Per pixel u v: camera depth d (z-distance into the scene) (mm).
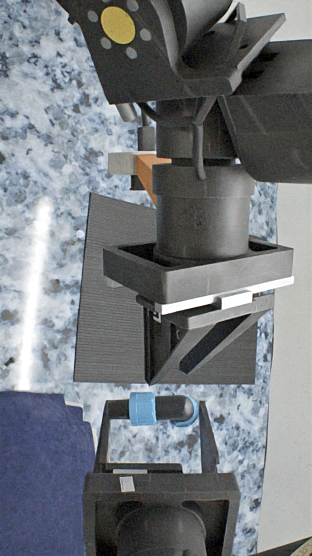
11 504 554
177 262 262
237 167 246
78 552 593
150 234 781
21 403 605
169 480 286
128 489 276
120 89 223
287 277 287
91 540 286
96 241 723
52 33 714
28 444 583
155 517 270
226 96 205
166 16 181
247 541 846
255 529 860
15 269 650
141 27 186
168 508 277
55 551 576
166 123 230
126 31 192
